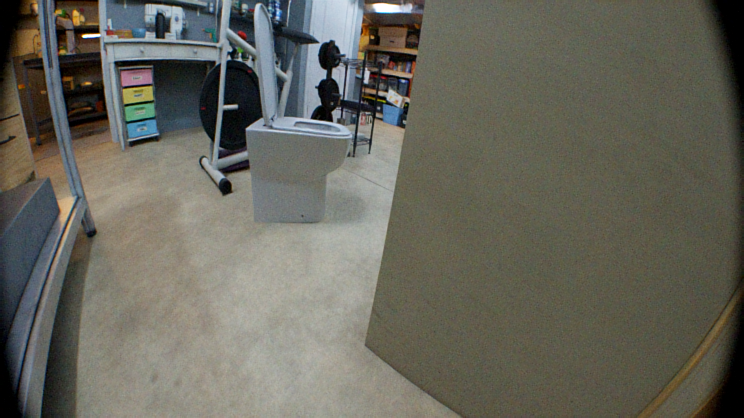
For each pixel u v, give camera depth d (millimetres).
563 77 157
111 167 796
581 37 133
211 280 490
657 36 77
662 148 99
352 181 1331
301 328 465
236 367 344
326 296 563
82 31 1148
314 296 553
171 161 1050
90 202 509
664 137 95
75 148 856
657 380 114
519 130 201
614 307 159
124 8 856
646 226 123
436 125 258
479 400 315
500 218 238
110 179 697
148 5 945
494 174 231
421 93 258
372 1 3522
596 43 124
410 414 351
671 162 93
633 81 108
